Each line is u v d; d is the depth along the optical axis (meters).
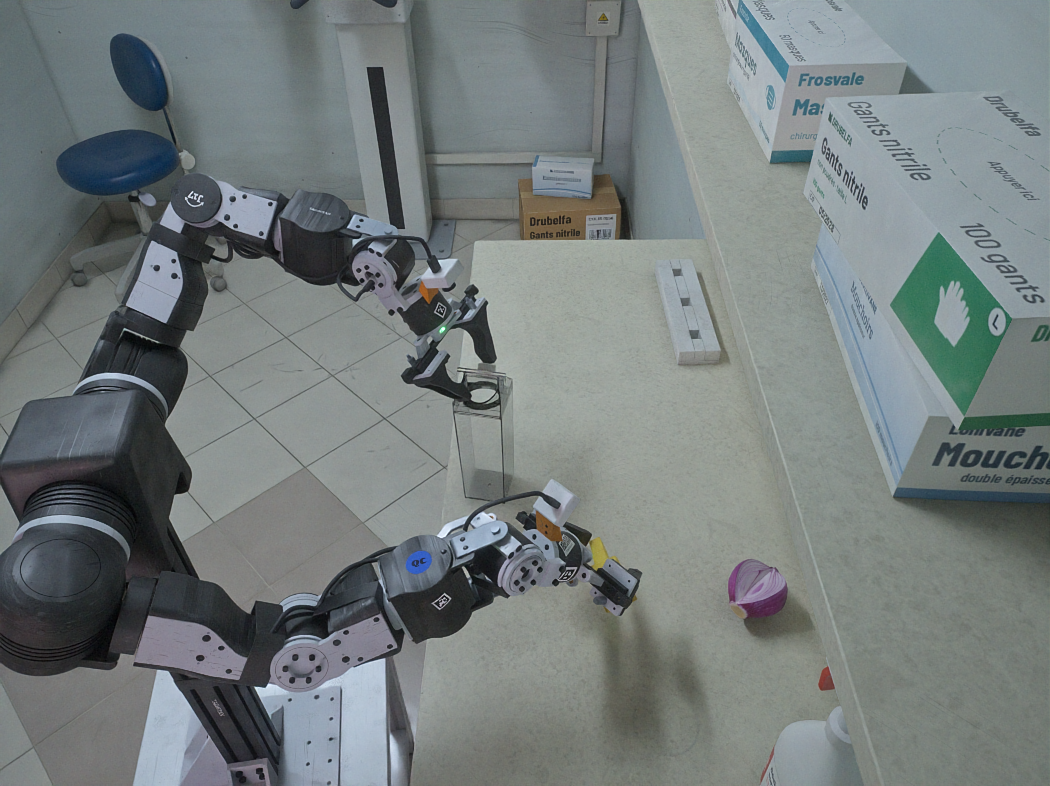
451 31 2.957
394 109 2.936
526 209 3.060
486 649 0.958
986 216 0.393
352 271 0.929
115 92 3.133
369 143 3.027
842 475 0.440
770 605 0.941
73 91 3.133
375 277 0.912
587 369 1.339
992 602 0.379
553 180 3.078
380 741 1.306
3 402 2.647
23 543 0.676
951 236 0.380
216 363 2.778
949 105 0.491
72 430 0.760
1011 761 0.324
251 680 0.743
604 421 1.245
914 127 0.469
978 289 0.354
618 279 1.535
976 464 0.405
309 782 1.250
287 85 3.103
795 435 0.463
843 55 0.673
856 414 0.475
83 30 2.976
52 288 3.085
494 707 0.904
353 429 2.522
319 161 3.316
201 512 2.282
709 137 0.760
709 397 1.282
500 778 0.846
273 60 3.040
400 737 1.648
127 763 1.756
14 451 0.740
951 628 0.369
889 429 0.433
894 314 0.431
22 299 2.916
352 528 2.229
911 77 0.765
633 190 3.155
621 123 3.185
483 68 3.047
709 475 1.158
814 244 0.616
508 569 0.766
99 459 0.737
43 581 0.657
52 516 0.711
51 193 3.096
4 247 2.826
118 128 3.233
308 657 0.743
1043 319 0.333
